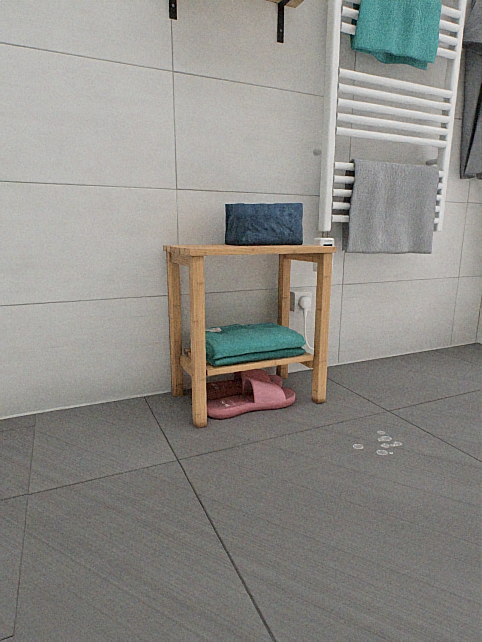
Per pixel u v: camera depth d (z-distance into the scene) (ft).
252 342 3.497
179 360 3.940
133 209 3.649
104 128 3.424
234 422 3.482
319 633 1.660
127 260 3.716
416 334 5.469
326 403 3.872
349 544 2.131
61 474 2.733
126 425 3.422
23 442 3.143
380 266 4.972
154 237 3.775
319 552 2.077
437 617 1.730
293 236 3.797
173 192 3.766
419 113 4.397
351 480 2.678
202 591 1.853
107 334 3.775
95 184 3.481
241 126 3.908
